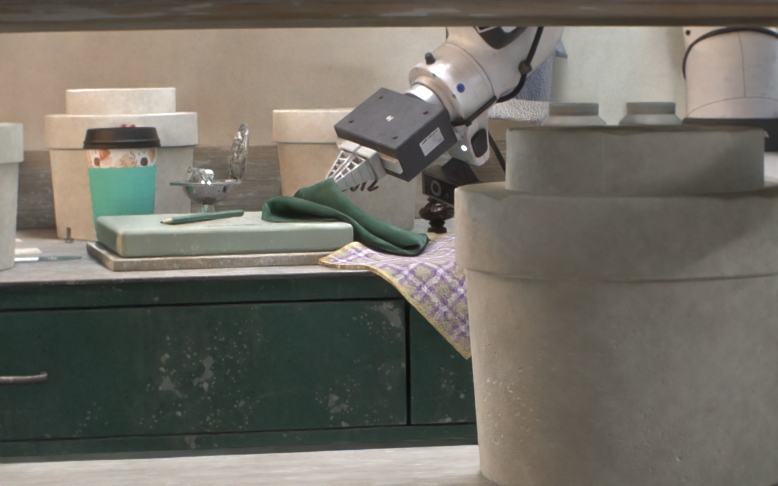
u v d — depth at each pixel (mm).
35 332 2182
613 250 1054
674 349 1065
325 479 1150
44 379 2158
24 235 2736
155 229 2243
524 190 1109
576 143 1081
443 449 1236
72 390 2195
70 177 2630
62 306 2187
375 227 2326
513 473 1111
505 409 1108
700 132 1076
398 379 2256
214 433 2234
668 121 2786
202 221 2348
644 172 1073
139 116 2600
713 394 1075
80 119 2603
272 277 2189
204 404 2222
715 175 1082
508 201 1078
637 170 1073
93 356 2195
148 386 2209
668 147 1072
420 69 2425
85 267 2279
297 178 2699
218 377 2221
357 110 2439
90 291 2190
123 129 2481
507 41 2419
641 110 2792
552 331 1078
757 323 1081
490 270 1093
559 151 1087
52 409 2194
